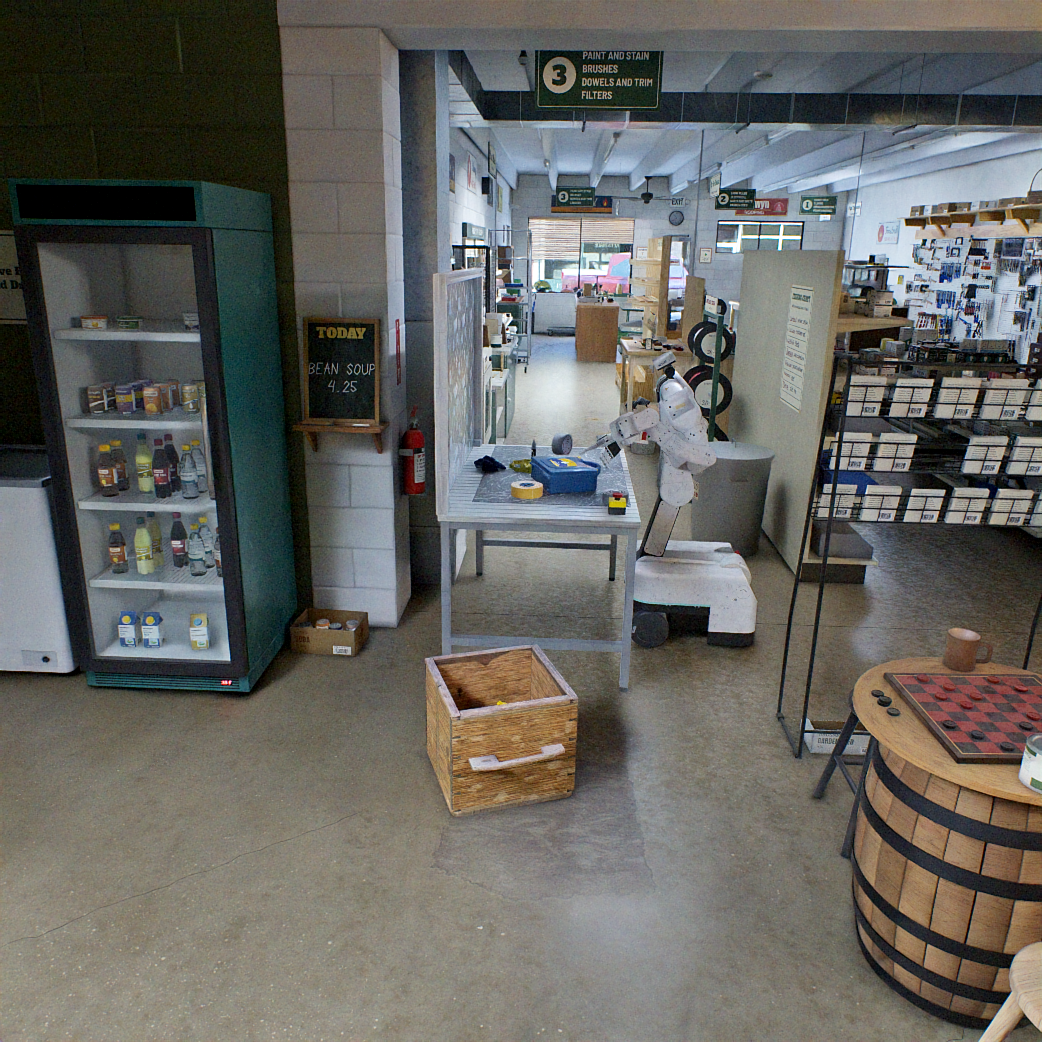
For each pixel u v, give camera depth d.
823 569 2.943
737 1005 2.134
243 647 3.449
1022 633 4.276
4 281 3.810
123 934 2.322
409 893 2.486
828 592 4.755
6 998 2.120
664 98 6.538
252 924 2.363
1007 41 3.499
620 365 11.969
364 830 2.752
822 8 3.338
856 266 9.717
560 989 2.172
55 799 2.880
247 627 3.487
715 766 3.126
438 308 3.211
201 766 3.075
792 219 18.291
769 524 5.589
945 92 6.850
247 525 3.451
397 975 2.206
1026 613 4.518
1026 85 7.173
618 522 3.417
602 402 10.611
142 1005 2.106
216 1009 2.099
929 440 7.941
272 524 3.755
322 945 2.296
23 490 3.403
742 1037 2.047
